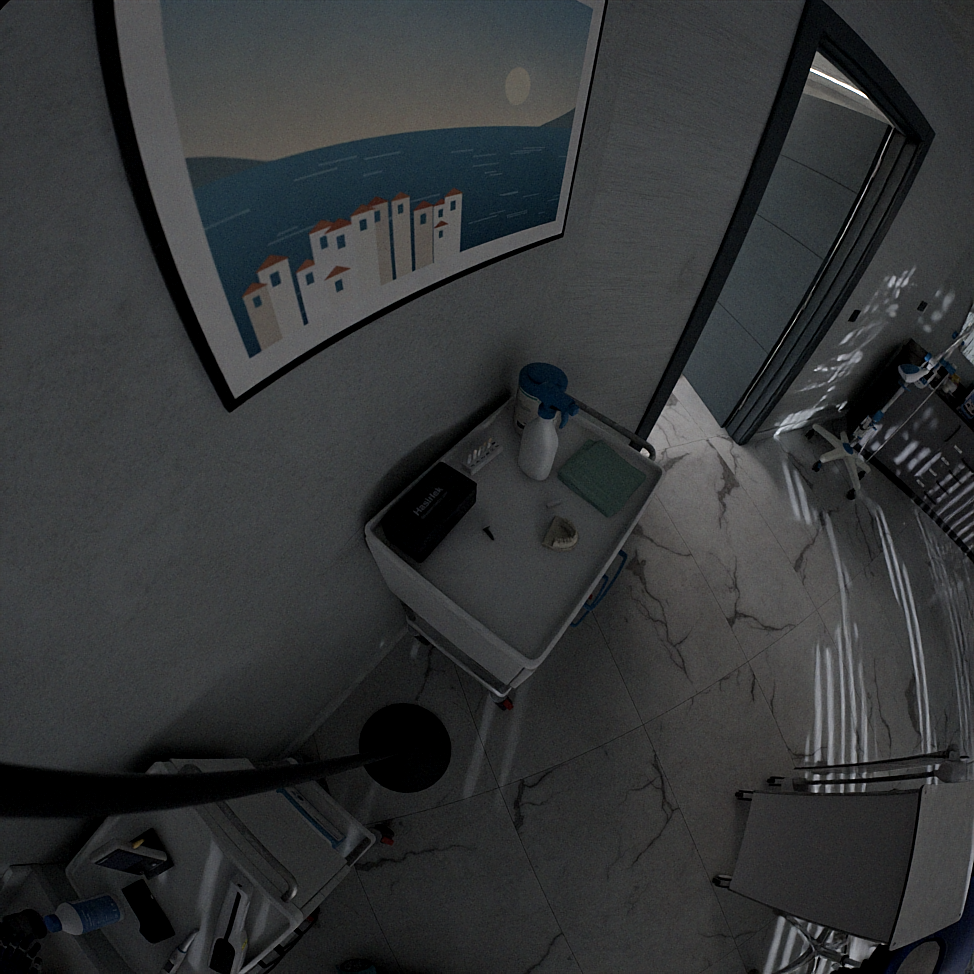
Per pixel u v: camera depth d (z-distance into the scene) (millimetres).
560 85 409
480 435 915
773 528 1924
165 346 280
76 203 129
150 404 296
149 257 215
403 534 685
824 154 1007
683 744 1298
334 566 793
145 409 293
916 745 1202
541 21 289
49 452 210
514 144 448
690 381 2504
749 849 929
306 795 950
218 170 205
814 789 1152
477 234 532
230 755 778
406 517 704
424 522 703
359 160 306
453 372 761
